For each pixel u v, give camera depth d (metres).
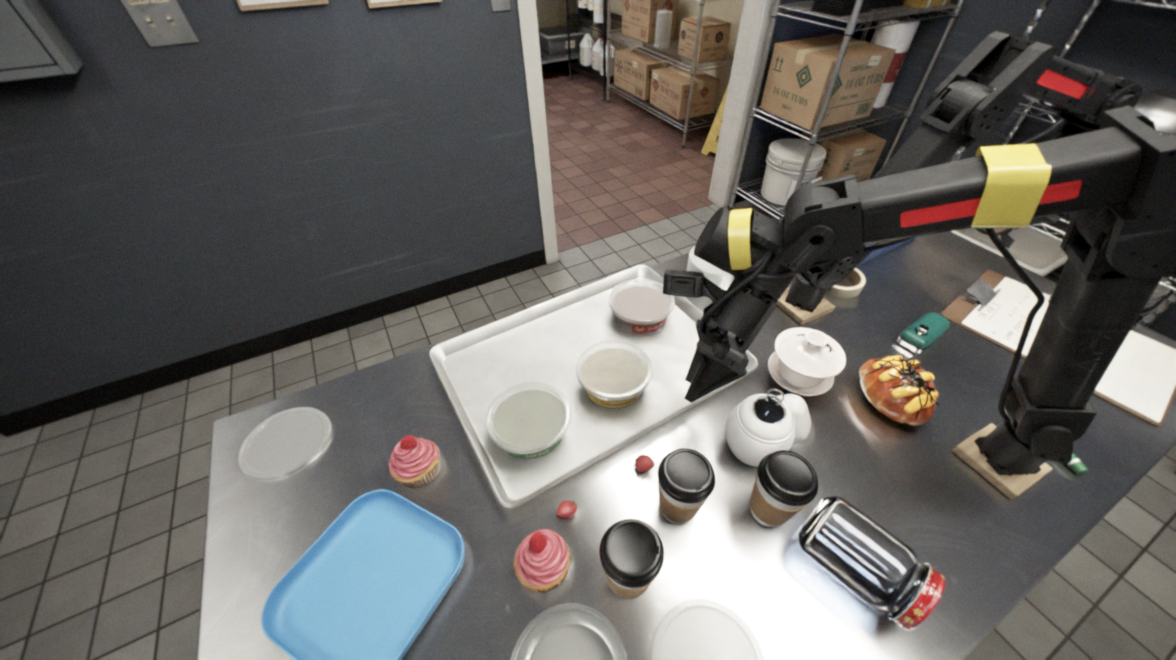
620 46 4.496
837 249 0.449
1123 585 1.306
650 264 2.417
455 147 1.807
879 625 0.490
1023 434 0.541
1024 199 0.372
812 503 0.587
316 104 1.498
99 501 1.489
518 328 0.816
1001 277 0.920
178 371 1.820
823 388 0.699
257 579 0.524
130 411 1.744
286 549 0.548
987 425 0.672
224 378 1.860
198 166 1.448
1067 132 0.729
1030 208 0.375
